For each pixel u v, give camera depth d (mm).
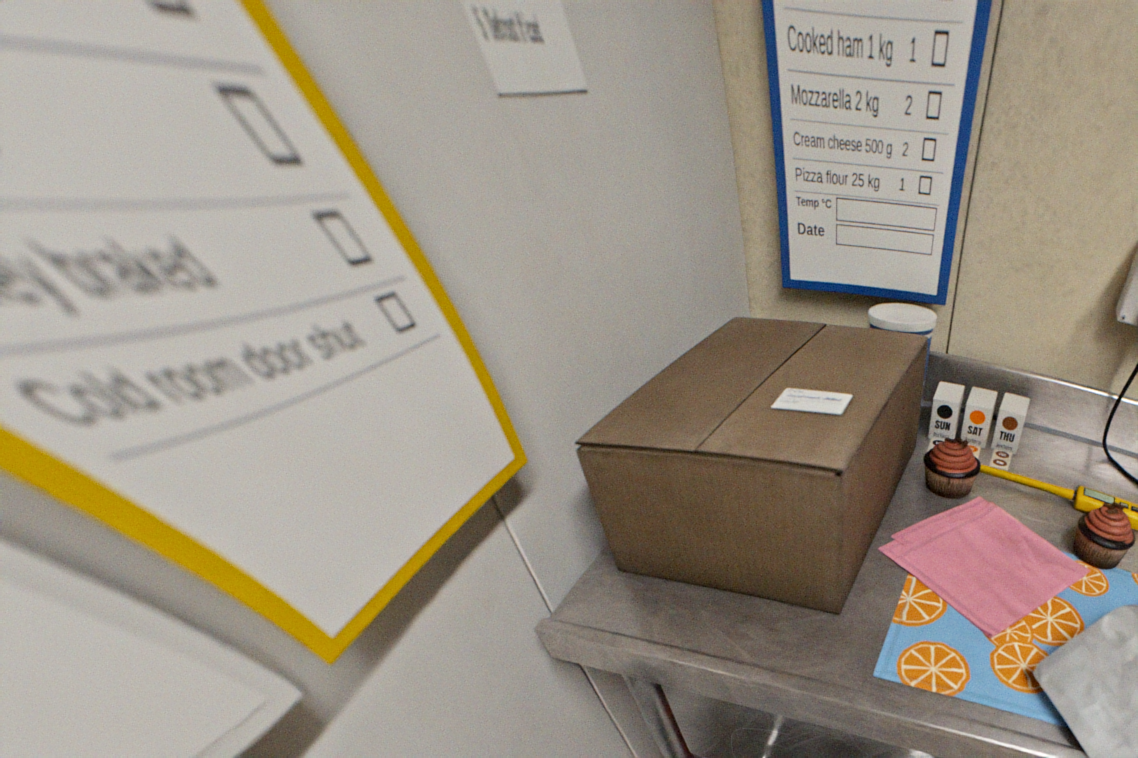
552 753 593
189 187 201
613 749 729
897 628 491
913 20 419
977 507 587
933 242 530
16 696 190
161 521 205
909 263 556
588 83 361
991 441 673
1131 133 448
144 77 193
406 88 273
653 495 426
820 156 492
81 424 188
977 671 470
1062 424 685
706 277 555
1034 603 506
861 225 533
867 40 431
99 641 199
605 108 376
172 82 198
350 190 236
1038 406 674
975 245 544
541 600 503
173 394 202
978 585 517
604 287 420
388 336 256
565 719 602
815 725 525
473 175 303
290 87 219
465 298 313
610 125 382
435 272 294
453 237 299
